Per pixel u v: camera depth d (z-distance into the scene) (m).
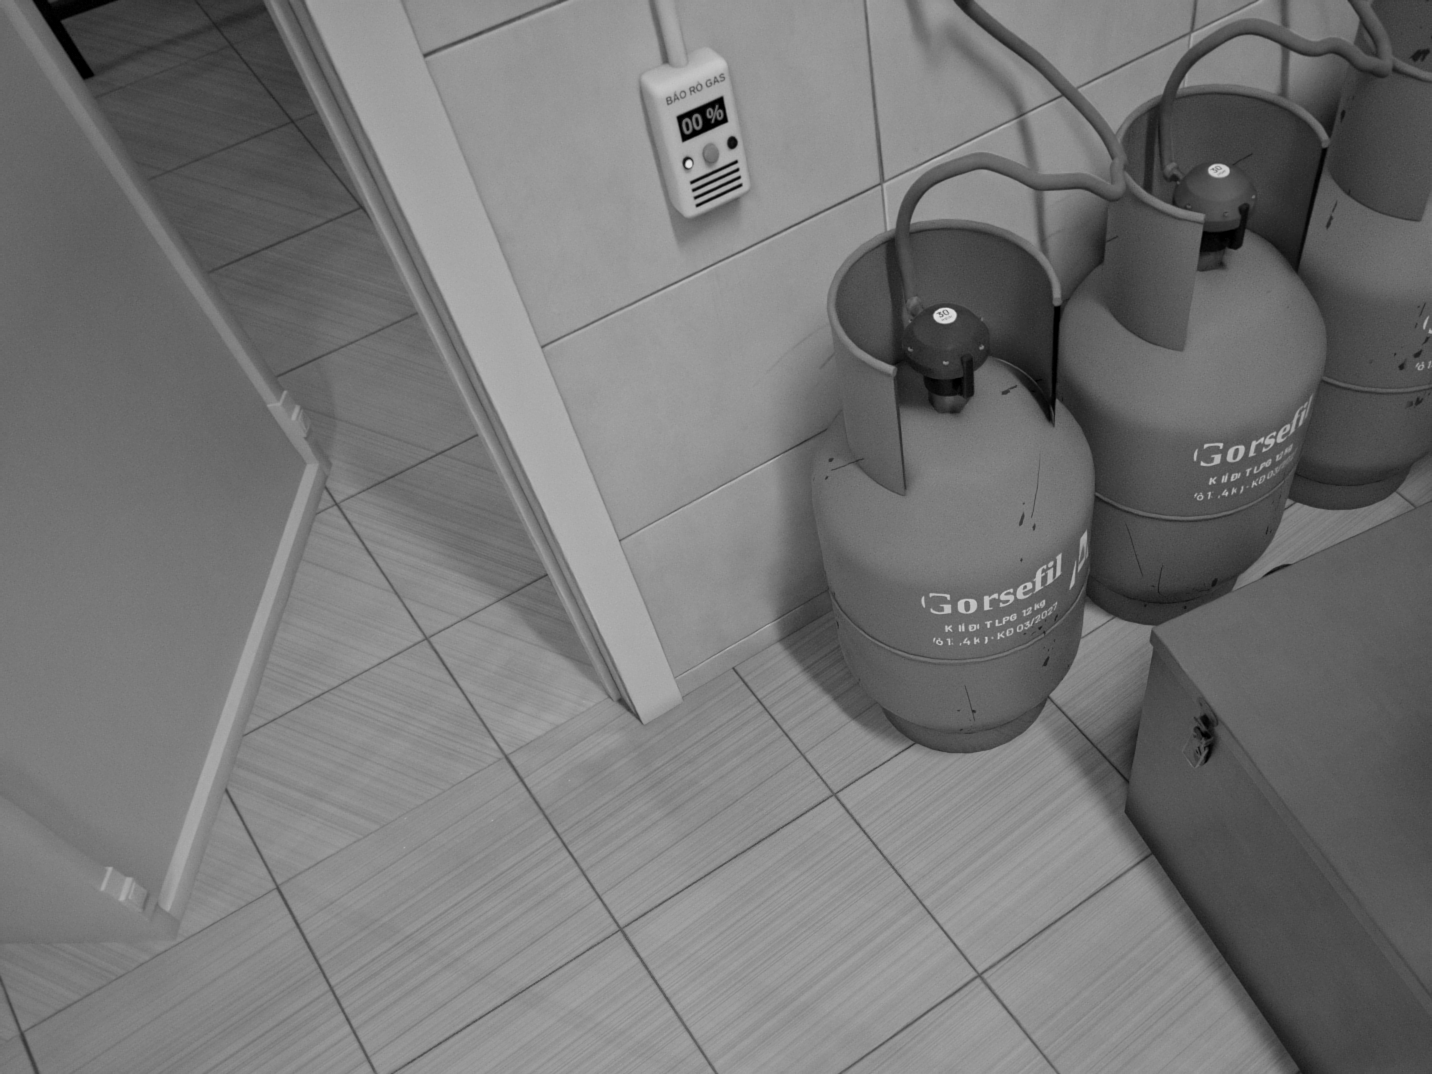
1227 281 1.270
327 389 1.882
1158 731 1.292
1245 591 1.199
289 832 1.519
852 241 1.243
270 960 1.440
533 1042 1.384
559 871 1.484
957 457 1.174
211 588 1.555
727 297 1.199
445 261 0.999
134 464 1.420
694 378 1.244
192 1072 1.379
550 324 1.104
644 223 1.090
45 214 1.290
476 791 1.540
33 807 1.266
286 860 1.501
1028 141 1.289
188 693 1.509
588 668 1.625
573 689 1.610
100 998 1.424
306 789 1.547
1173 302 1.218
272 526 1.688
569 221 1.047
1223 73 1.391
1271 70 1.434
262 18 2.360
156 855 1.449
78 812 1.328
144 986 1.429
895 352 1.247
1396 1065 1.125
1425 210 1.345
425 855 1.499
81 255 1.341
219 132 2.193
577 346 1.137
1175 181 1.243
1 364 1.231
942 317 1.110
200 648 1.533
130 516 1.412
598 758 1.559
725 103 1.019
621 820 1.515
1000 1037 1.373
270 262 2.025
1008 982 1.403
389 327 1.944
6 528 1.235
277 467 1.701
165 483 1.472
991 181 1.297
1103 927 1.433
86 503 1.344
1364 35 1.262
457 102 0.928
